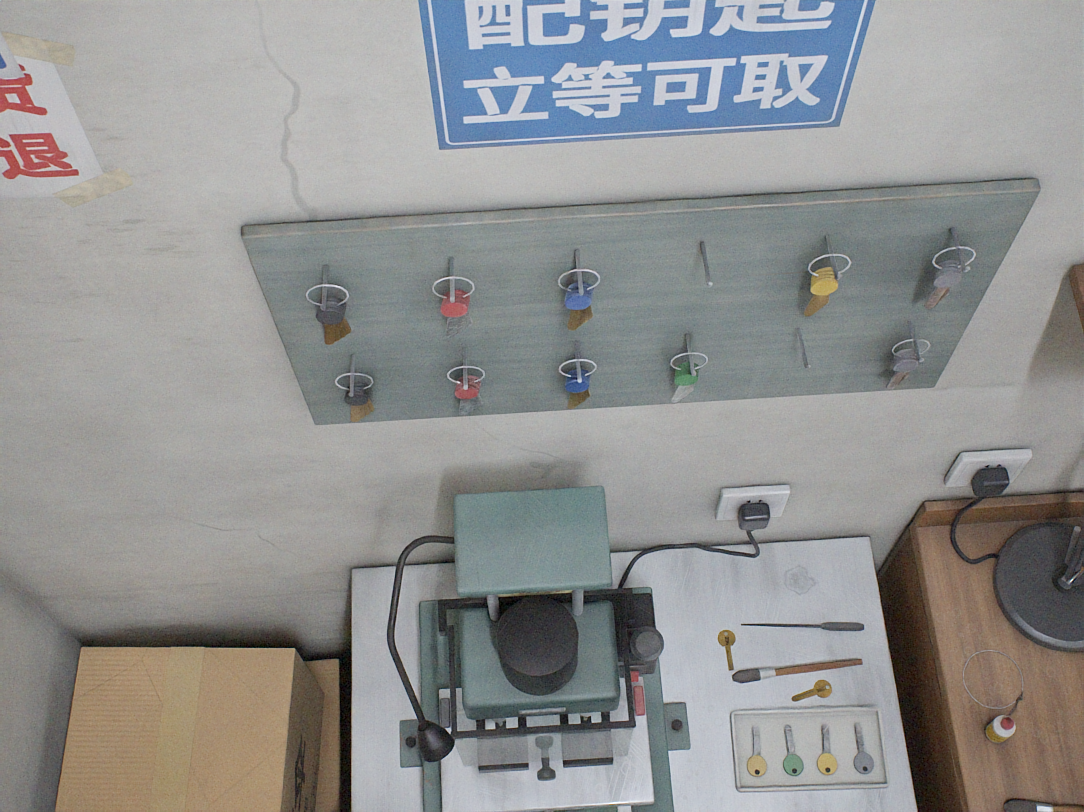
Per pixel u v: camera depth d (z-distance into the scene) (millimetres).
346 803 2111
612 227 1108
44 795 1910
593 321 1246
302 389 1334
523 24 907
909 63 970
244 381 1349
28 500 1585
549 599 1422
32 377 1316
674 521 1772
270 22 895
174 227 1101
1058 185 1121
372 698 1766
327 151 1023
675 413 1475
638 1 893
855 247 1157
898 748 1725
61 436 1437
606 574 1399
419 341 1261
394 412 1393
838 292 1225
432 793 1651
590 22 909
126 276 1163
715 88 979
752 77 970
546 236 1114
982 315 1316
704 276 1186
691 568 1837
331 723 2112
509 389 1361
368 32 909
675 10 903
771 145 1049
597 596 1497
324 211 1093
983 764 1656
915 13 923
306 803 1982
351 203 1085
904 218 1121
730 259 1163
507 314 1225
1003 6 922
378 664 1786
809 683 1764
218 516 1664
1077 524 1791
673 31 922
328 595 1960
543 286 1185
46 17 878
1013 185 1097
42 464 1498
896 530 1854
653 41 930
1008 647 1720
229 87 950
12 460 1484
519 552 1411
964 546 1780
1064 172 1105
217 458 1510
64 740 2003
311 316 1208
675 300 1220
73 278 1161
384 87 960
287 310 1196
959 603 1746
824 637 1791
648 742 1645
